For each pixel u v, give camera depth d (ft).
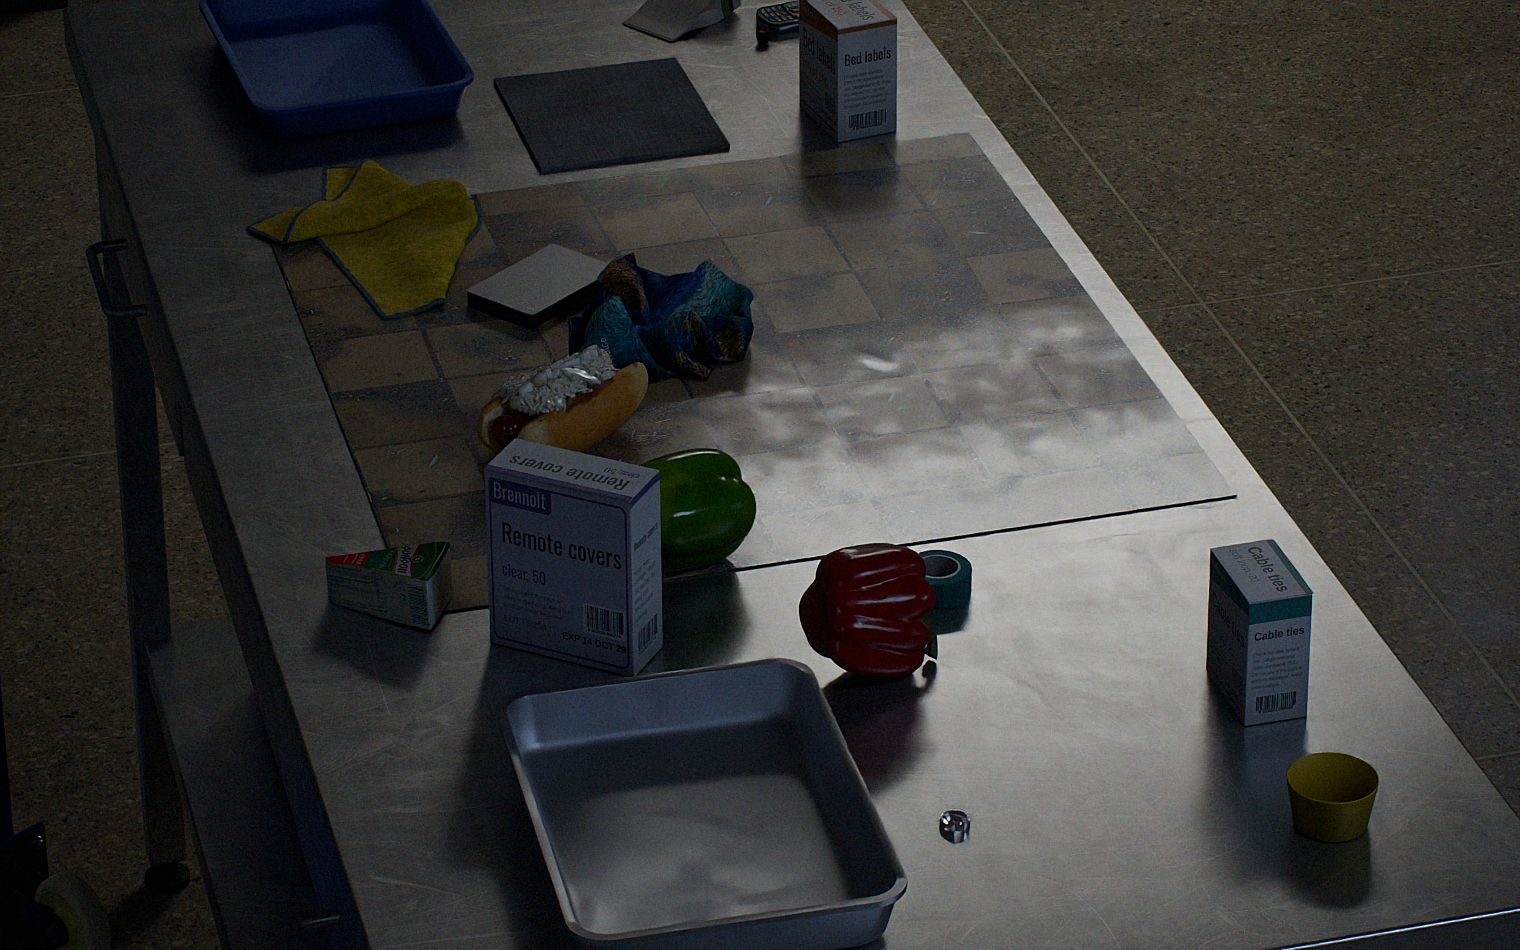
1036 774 10.235
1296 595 10.305
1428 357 18.872
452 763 10.304
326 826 10.095
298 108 13.281
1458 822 10.039
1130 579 11.014
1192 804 10.117
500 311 12.293
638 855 9.940
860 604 10.484
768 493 11.409
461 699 10.552
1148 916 9.726
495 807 10.138
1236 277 19.565
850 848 9.927
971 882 9.850
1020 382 11.933
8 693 16.605
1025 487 11.422
